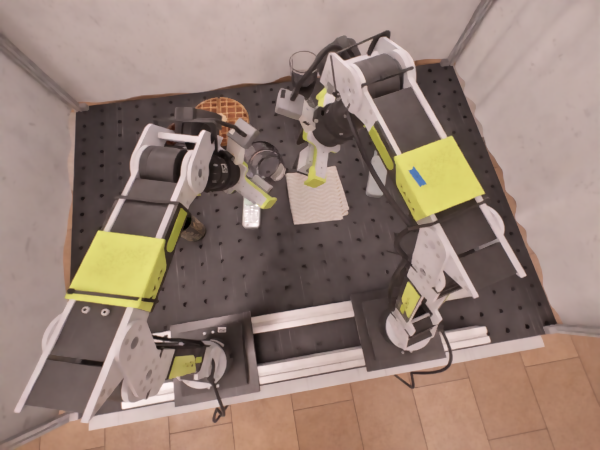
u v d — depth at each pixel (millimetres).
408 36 883
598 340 1583
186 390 648
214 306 757
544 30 669
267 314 754
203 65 852
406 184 309
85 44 742
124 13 685
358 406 1480
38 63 779
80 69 805
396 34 864
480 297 772
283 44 847
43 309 681
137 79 874
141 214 318
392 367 680
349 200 844
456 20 858
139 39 751
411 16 819
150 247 298
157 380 347
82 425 1442
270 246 804
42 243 731
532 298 773
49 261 741
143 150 345
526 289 780
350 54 390
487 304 768
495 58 808
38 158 759
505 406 1489
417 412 1476
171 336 693
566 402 1497
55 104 859
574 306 705
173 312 752
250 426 1450
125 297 276
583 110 619
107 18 691
